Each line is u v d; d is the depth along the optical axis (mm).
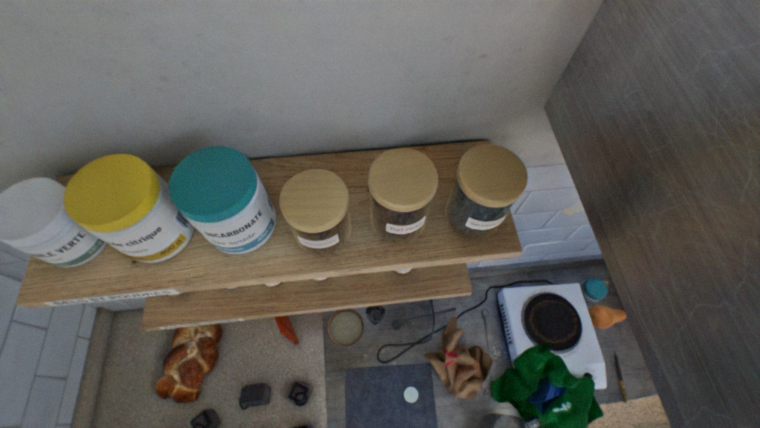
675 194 326
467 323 1139
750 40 255
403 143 572
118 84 418
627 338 1128
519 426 967
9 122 448
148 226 418
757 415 274
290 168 549
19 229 406
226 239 442
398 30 398
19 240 402
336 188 435
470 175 423
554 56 454
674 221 330
